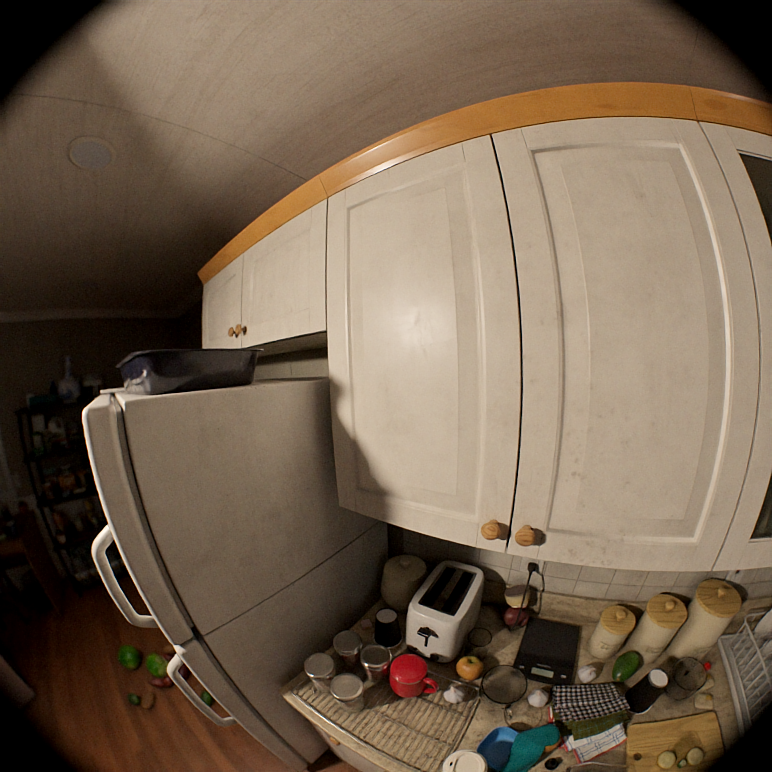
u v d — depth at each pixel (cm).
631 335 27.8
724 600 22.6
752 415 16.7
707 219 17.0
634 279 26.2
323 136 56.4
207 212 83.2
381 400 52.1
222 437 42.7
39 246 47.2
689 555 22.3
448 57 29.5
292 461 56.2
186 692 27.6
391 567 74.9
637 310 26.7
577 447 34.0
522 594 60.5
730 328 18.2
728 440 19.5
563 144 26.7
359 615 76.2
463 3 14.8
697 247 19.2
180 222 83.7
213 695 30.5
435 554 84.2
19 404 91.5
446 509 47.6
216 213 85.8
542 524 37.2
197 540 37.0
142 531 29.2
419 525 50.4
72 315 128.8
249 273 75.6
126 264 101.2
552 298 33.4
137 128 30.3
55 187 29.2
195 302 184.5
